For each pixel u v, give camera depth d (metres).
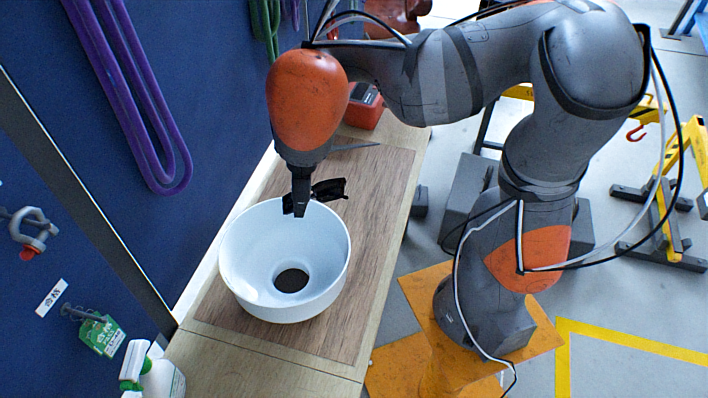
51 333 0.734
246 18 1.128
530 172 0.723
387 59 0.636
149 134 0.863
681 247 2.061
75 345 0.794
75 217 0.737
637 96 0.550
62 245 0.716
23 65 0.587
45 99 0.629
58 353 0.759
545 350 1.155
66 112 0.667
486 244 0.899
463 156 2.261
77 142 0.700
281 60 0.642
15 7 0.560
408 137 1.528
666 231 2.166
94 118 0.722
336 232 1.109
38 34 0.597
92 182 0.748
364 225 1.292
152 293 1.002
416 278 1.287
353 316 1.115
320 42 0.687
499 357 1.143
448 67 0.599
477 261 1.034
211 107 1.060
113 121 0.764
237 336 1.083
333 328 1.095
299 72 0.625
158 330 1.049
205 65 0.996
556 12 0.601
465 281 1.063
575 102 0.548
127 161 0.820
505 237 0.836
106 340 0.803
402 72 0.615
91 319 0.737
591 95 0.545
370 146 1.498
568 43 0.559
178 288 1.096
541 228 0.792
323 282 1.108
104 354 0.877
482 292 1.037
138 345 0.818
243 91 1.199
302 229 1.177
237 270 1.098
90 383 0.856
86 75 0.688
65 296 0.746
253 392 1.001
